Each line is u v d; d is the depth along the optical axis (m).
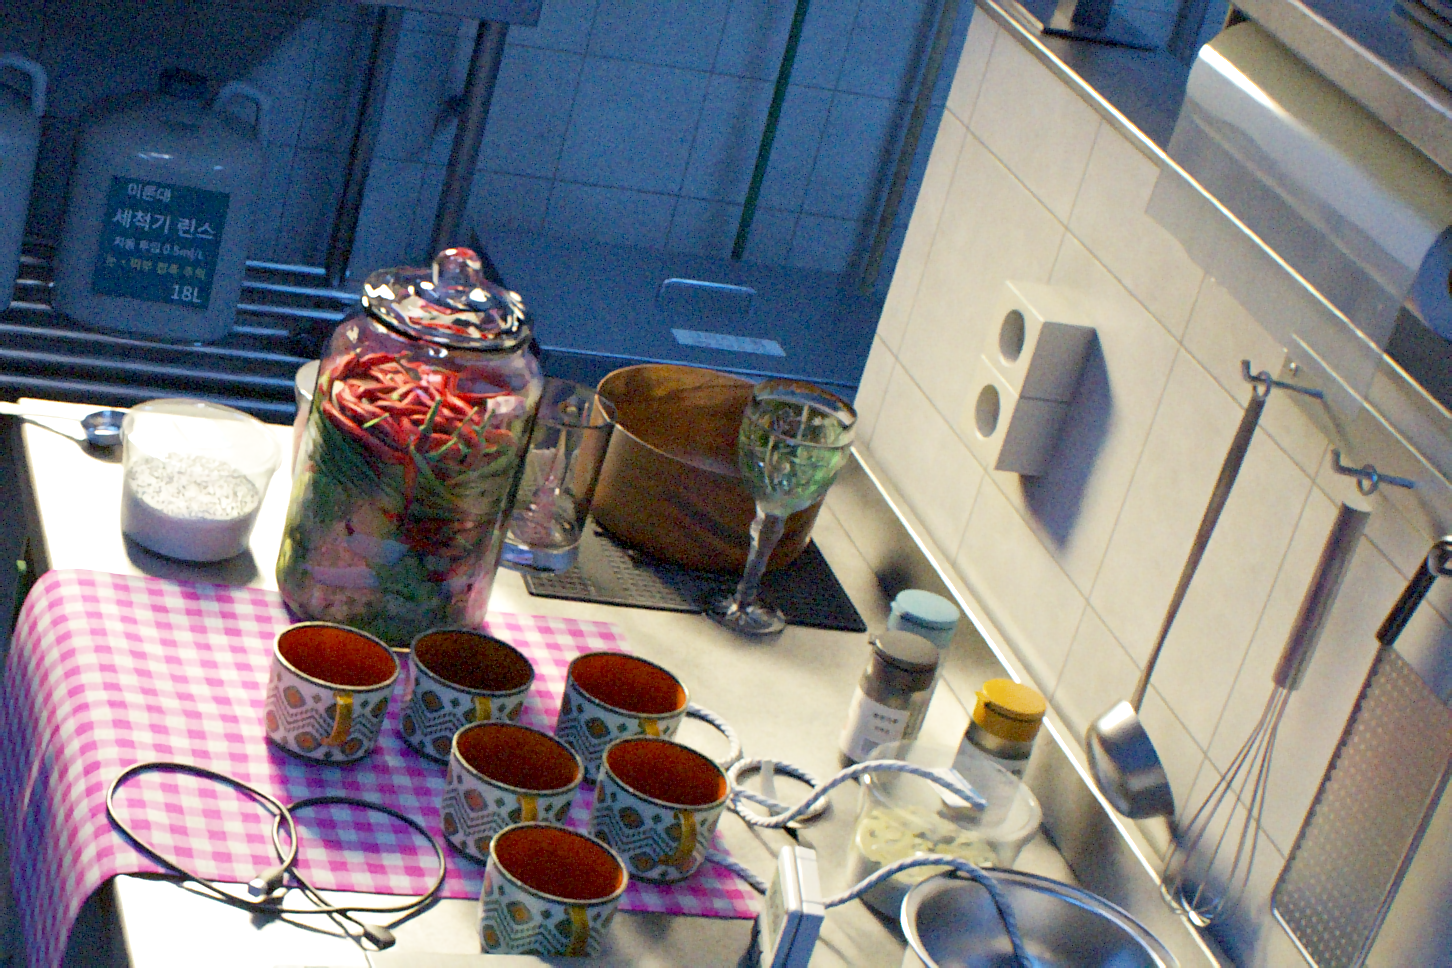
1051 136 2.168
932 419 2.330
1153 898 1.906
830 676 2.205
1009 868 1.854
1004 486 2.200
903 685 2.034
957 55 4.436
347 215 4.386
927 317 2.353
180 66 4.315
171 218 3.985
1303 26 1.593
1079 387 2.098
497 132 4.421
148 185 3.962
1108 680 2.024
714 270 4.409
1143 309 2.017
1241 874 1.836
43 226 4.419
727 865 1.939
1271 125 1.711
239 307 4.268
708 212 4.526
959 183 2.314
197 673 2.046
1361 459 1.734
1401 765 1.620
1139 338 2.019
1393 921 1.672
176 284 4.032
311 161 4.413
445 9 3.680
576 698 1.984
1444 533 1.646
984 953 1.864
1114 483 2.038
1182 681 1.928
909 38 4.414
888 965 1.874
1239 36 1.781
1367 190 1.610
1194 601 1.921
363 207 4.460
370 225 4.476
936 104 4.474
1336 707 1.749
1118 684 2.010
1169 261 1.987
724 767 2.048
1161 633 1.861
